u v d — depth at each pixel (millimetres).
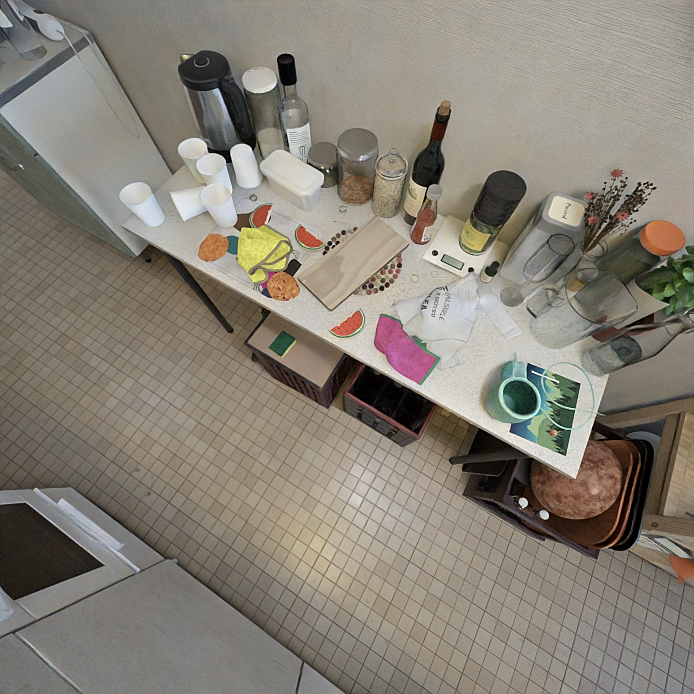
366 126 866
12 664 611
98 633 774
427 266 904
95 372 1575
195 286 1247
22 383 1554
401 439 1327
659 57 510
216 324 1668
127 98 1286
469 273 852
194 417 1505
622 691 1183
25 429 1482
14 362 1590
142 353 1611
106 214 1430
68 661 675
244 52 874
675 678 1197
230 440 1471
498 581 1294
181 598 1069
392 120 815
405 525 1360
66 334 1642
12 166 1399
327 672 1193
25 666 620
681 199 643
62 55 1062
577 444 742
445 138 784
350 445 1468
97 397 1534
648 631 1244
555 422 758
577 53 552
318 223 952
